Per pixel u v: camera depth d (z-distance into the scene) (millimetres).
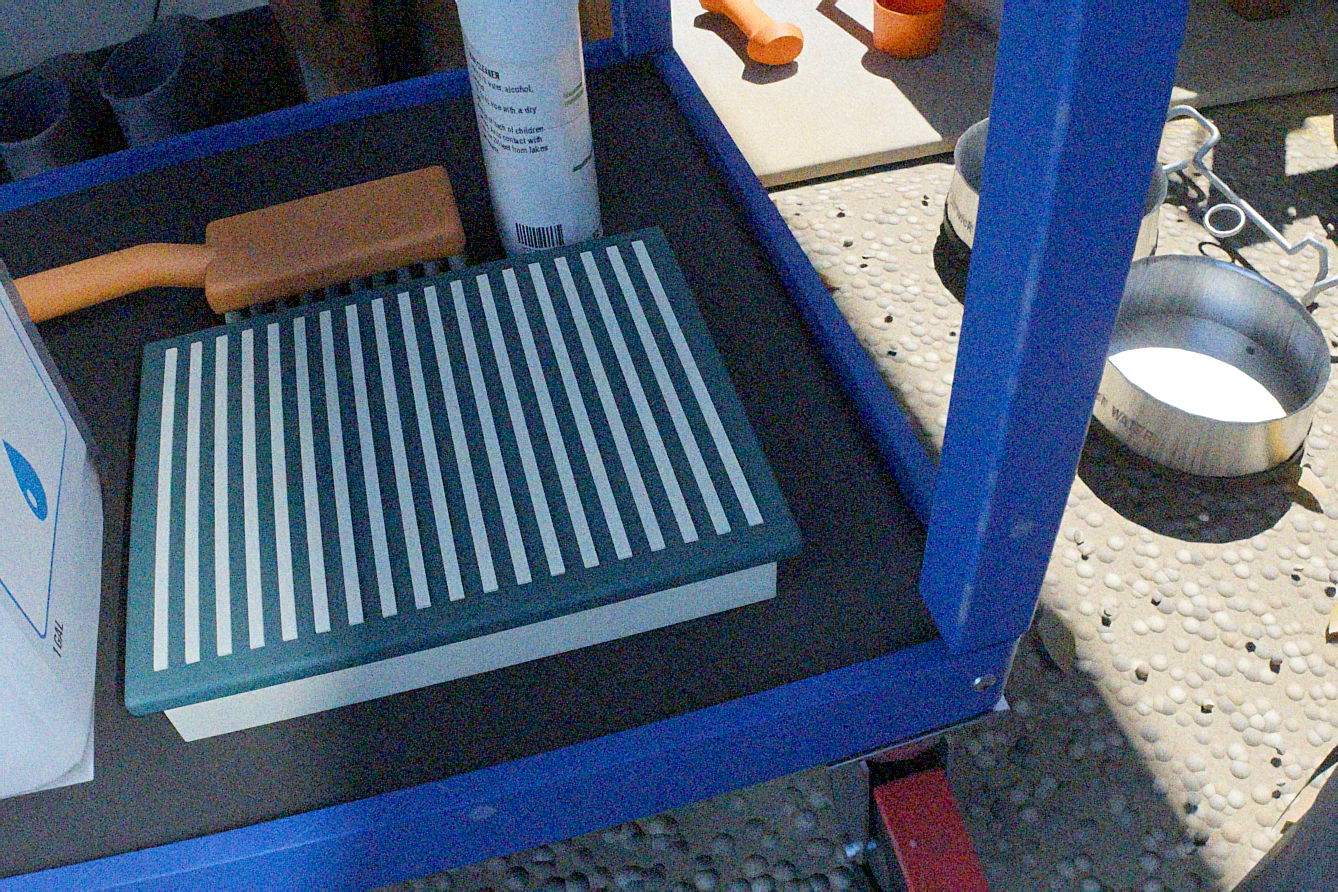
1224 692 615
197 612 407
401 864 405
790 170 976
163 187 683
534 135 524
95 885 365
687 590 435
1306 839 369
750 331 562
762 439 513
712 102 1053
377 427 470
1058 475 356
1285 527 695
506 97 511
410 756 413
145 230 652
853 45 1119
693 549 420
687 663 436
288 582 416
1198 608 656
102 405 550
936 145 1000
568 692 430
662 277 526
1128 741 599
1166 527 699
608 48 744
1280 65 1086
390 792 391
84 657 425
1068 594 667
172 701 387
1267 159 978
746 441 455
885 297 857
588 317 510
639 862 571
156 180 690
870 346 821
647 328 501
